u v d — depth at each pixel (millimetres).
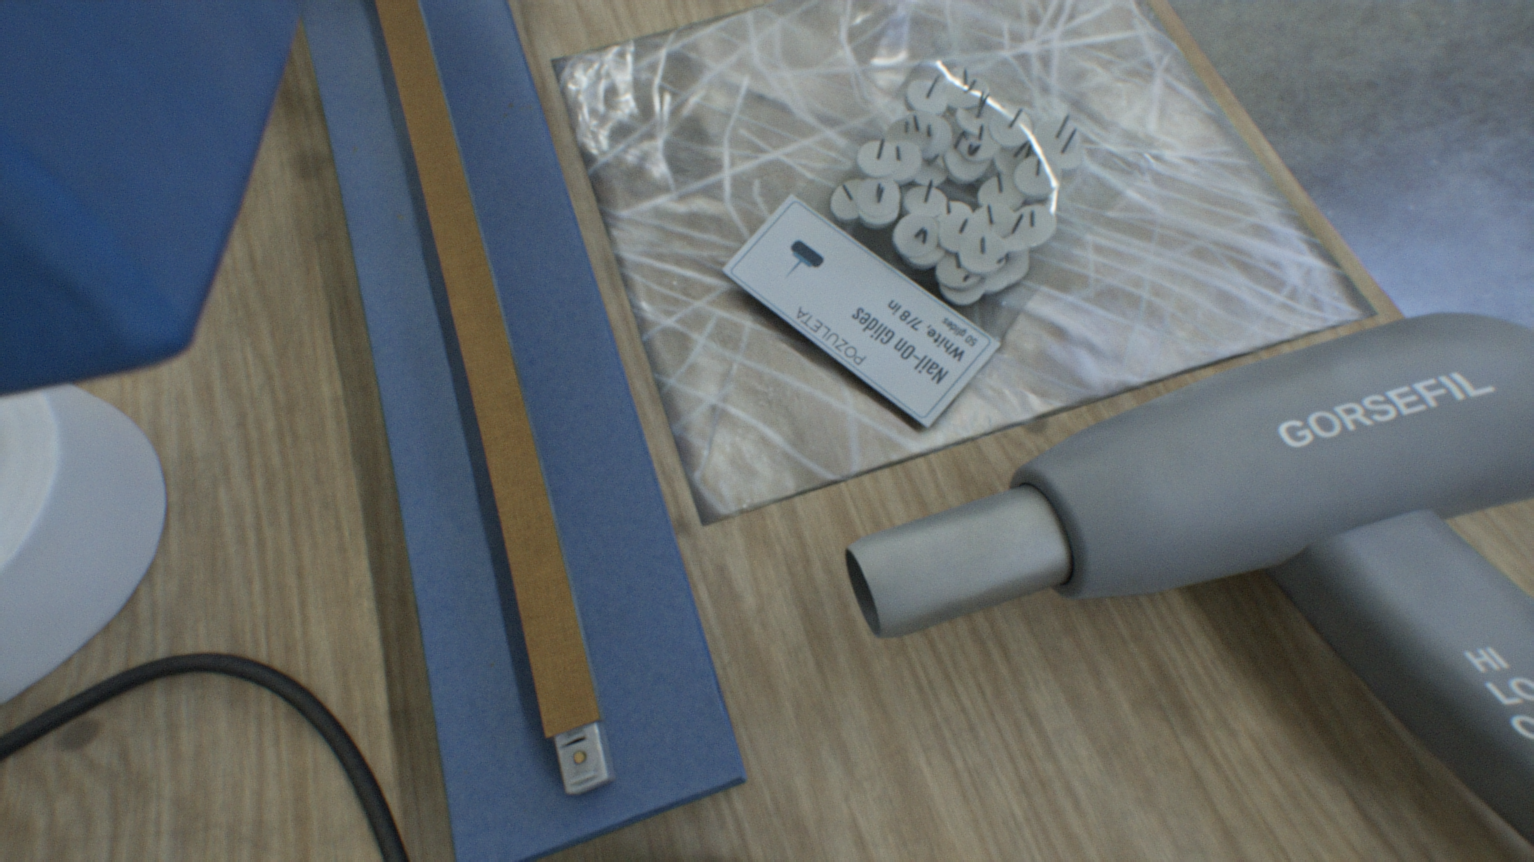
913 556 303
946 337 394
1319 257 417
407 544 312
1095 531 298
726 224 436
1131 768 330
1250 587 356
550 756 282
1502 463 306
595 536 311
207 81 102
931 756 333
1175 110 455
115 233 72
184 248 82
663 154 455
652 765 280
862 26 486
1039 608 354
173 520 380
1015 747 333
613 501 316
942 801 327
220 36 111
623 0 500
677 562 306
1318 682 341
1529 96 1585
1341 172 1551
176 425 398
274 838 329
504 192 375
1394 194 1528
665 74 477
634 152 456
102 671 356
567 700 273
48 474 331
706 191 444
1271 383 313
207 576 370
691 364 404
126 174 77
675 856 322
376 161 383
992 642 349
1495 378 306
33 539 324
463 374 339
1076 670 344
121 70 84
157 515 376
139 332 75
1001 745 334
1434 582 299
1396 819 324
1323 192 1537
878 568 302
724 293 420
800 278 409
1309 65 1646
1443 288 1453
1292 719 336
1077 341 403
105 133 77
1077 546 301
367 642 356
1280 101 1619
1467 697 289
